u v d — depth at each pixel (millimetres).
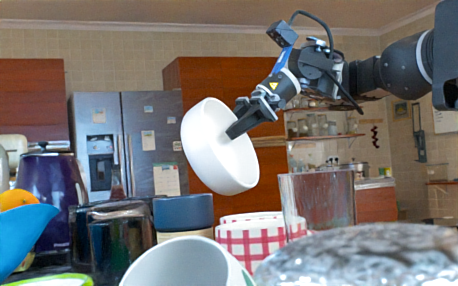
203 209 729
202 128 806
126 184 4586
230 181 817
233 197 5050
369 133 6373
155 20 5378
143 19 5313
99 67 5289
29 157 1129
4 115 4383
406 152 6200
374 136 6303
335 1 5255
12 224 714
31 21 5038
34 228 756
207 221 733
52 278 400
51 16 4988
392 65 949
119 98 4587
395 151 6371
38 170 1134
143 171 4612
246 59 5206
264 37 5971
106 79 5305
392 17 6004
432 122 5794
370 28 6406
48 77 4530
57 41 5164
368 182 5575
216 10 5222
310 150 6068
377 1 5368
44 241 1110
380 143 6418
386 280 181
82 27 5244
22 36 5053
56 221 1121
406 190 6233
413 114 6004
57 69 4562
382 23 6224
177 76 5017
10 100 4408
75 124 4441
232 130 921
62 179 1146
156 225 735
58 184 1138
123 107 4594
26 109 4447
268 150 5214
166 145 4703
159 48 5525
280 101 872
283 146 5276
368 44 6469
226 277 385
